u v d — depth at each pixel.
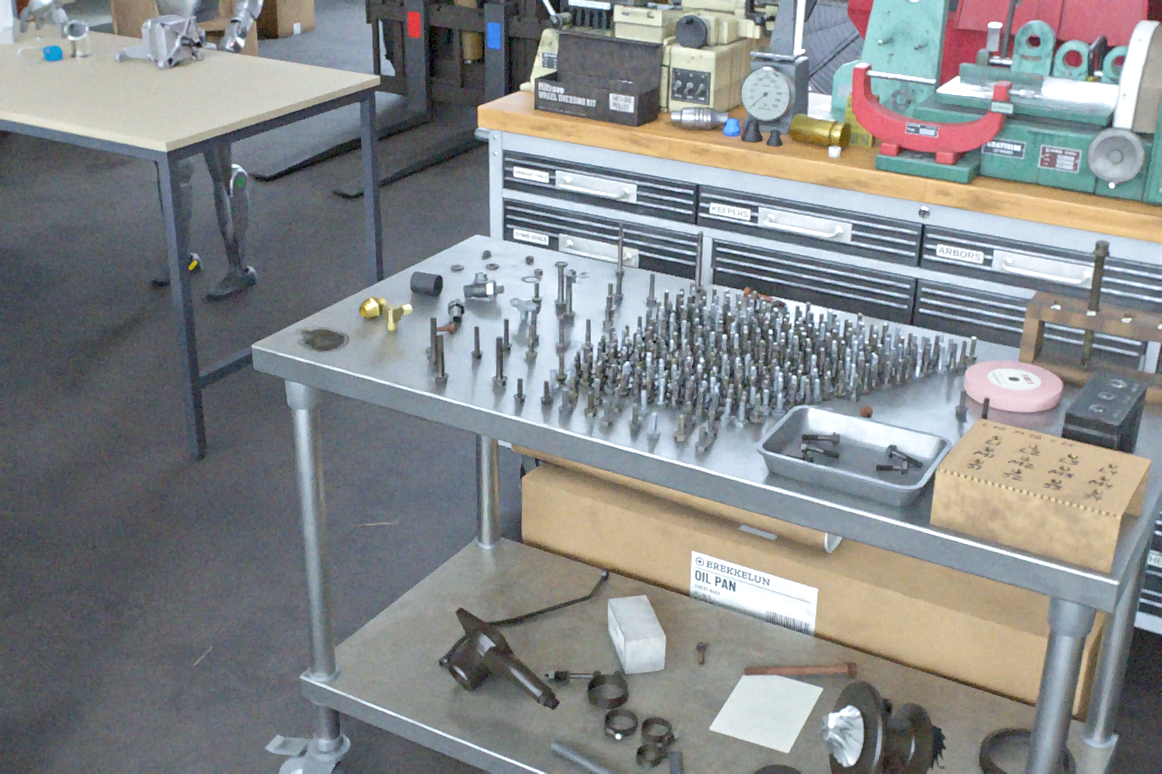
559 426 1.880
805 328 2.172
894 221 2.732
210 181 5.806
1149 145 2.510
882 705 2.057
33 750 2.642
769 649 2.441
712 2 3.104
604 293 2.311
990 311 2.700
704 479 1.786
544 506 2.760
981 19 4.012
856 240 2.785
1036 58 2.719
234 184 4.584
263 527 3.370
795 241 2.850
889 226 2.741
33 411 3.903
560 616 2.521
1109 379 1.813
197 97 3.694
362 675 2.360
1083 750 2.214
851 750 2.073
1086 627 1.638
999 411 1.939
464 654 2.311
